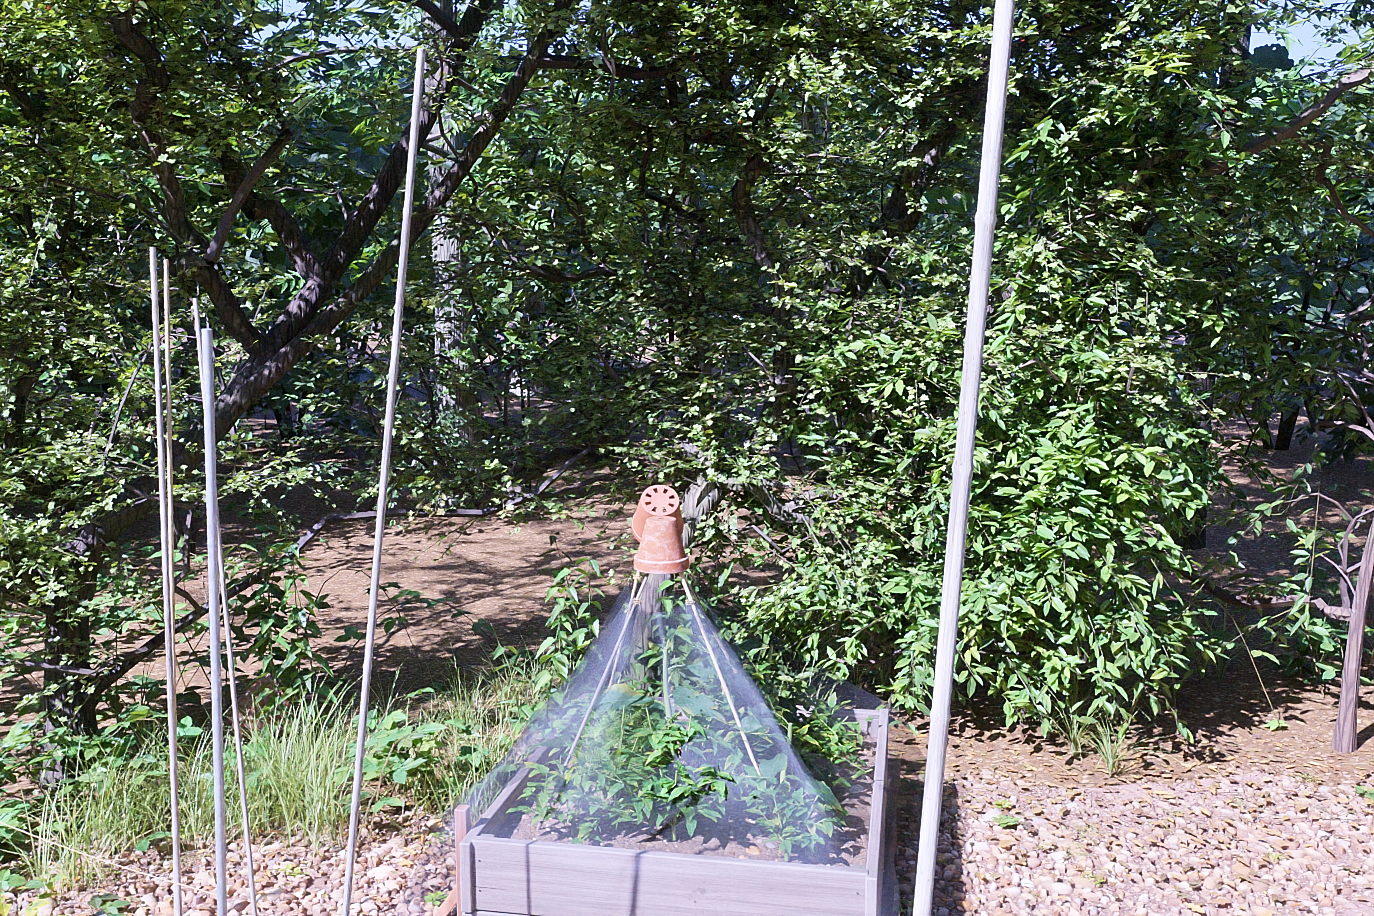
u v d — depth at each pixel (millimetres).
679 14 4629
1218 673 5831
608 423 5113
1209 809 4455
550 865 3257
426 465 5274
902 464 4889
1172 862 4059
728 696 3481
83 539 4636
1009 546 4763
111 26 3825
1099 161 4991
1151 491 4636
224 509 9428
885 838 4235
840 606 4872
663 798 3343
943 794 4609
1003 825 4294
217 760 2385
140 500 4286
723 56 4566
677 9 4737
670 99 4889
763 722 3480
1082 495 4493
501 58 10672
